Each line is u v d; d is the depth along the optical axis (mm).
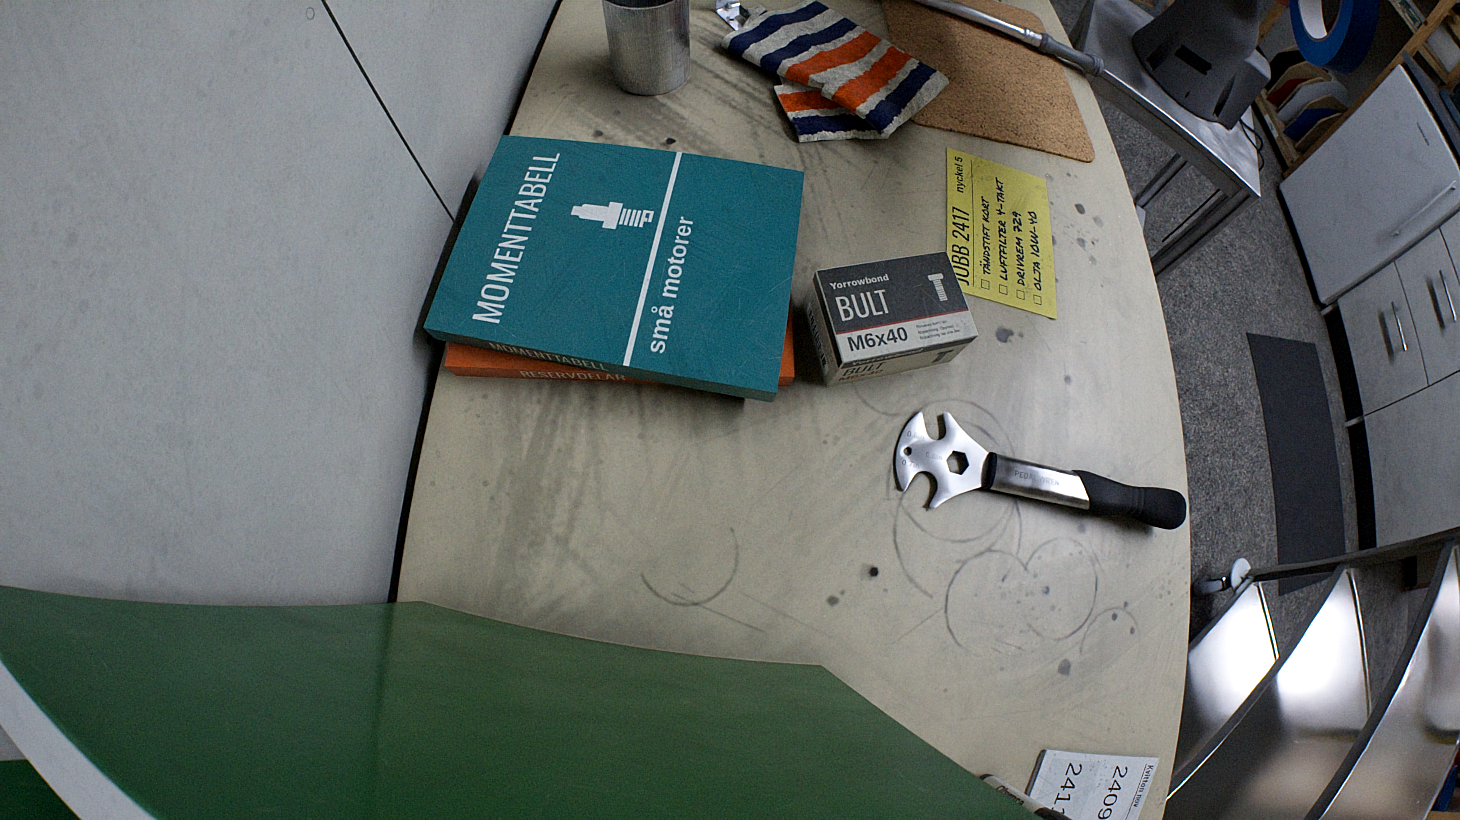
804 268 421
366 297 321
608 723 161
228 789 56
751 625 334
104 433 135
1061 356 391
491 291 373
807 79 465
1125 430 367
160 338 164
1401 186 721
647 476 370
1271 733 444
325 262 275
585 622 336
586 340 359
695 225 387
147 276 154
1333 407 1076
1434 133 524
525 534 357
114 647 81
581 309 367
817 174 453
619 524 359
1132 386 380
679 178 402
